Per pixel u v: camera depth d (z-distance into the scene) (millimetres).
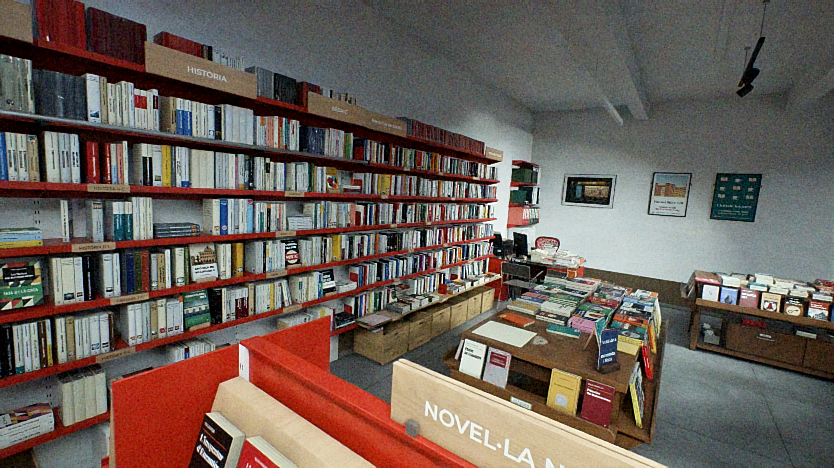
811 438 2863
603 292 3261
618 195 6622
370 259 3934
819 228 5156
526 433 548
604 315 2634
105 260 1902
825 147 5075
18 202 1804
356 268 3488
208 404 980
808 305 3863
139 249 2036
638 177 6420
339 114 2991
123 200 2141
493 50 4383
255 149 2459
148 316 2092
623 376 1854
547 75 5161
